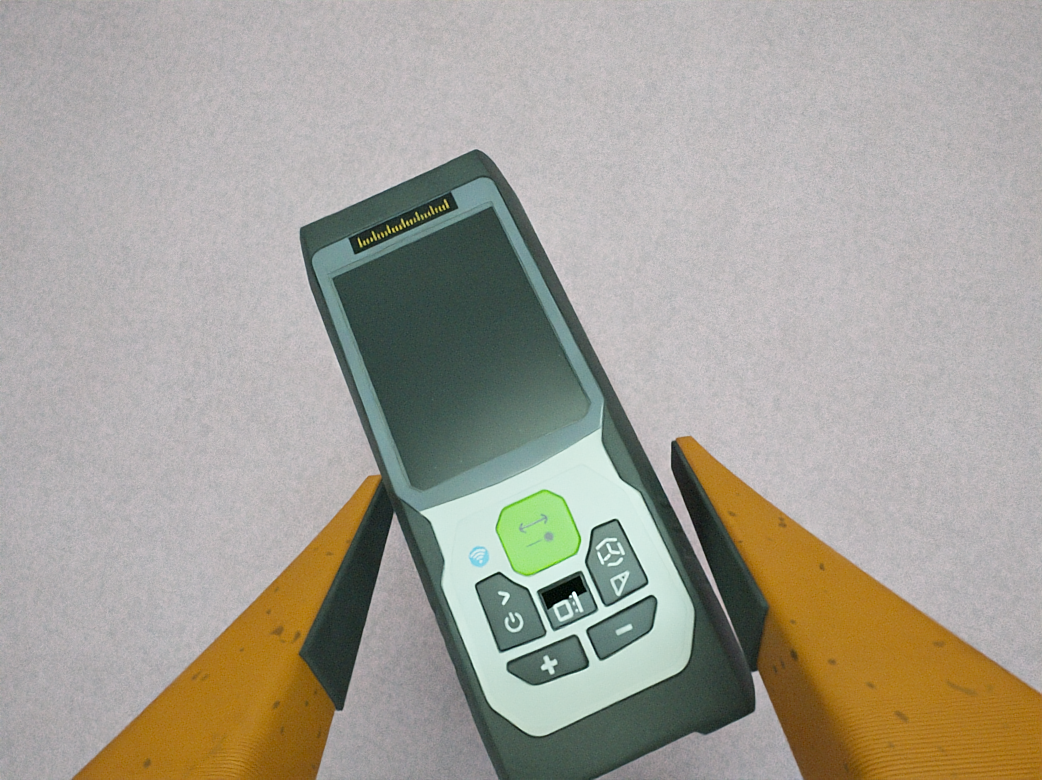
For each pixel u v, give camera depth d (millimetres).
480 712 87
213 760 56
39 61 287
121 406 272
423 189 110
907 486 257
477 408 100
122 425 271
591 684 86
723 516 81
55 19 289
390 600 261
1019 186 266
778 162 271
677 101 275
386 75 281
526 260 104
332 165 278
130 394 272
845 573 67
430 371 103
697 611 87
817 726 55
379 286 108
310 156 279
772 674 67
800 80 274
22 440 272
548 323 103
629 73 277
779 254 267
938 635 57
